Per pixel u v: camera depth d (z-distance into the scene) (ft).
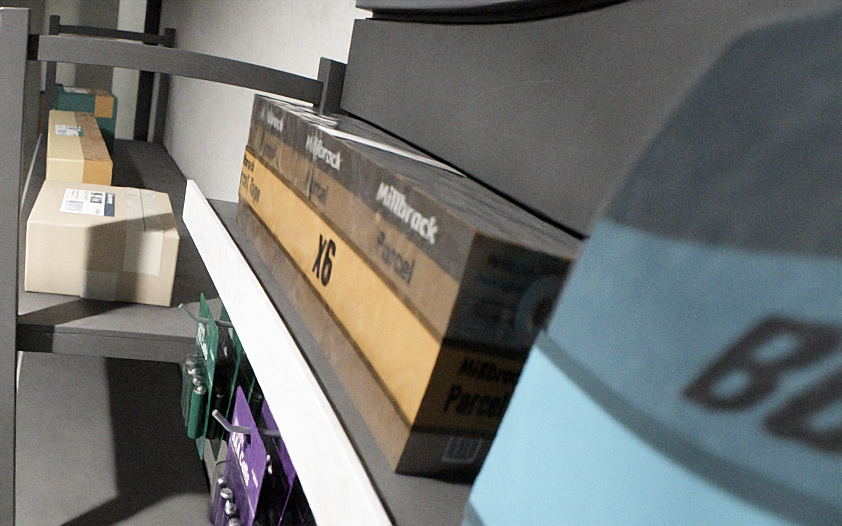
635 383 0.359
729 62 0.330
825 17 0.305
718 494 0.311
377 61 1.475
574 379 0.414
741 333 0.308
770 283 0.301
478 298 0.649
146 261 2.444
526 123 0.920
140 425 3.977
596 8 0.832
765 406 0.298
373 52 1.493
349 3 1.729
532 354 0.469
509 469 0.501
